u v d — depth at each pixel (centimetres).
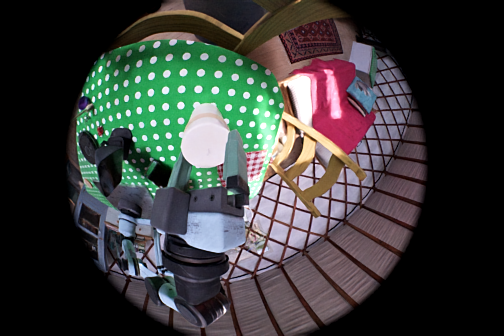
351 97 69.9
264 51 55.9
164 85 13.2
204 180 38.2
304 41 45.3
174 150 25.1
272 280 70.6
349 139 73.1
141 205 31.9
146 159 22.2
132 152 18.3
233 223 7.3
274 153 56.6
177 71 12.5
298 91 61.3
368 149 98.6
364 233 46.0
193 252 5.1
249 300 42.4
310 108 75.9
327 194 138.5
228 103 22.4
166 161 26.1
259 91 22.4
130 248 11.5
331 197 128.4
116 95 6.5
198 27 6.6
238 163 9.4
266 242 124.2
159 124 18.5
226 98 21.3
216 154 14.7
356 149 120.1
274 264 99.1
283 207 160.0
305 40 44.0
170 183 11.5
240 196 9.3
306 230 120.7
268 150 39.1
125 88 7.5
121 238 12.5
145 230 69.1
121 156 11.5
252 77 19.2
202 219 6.3
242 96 22.2
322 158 86.1
